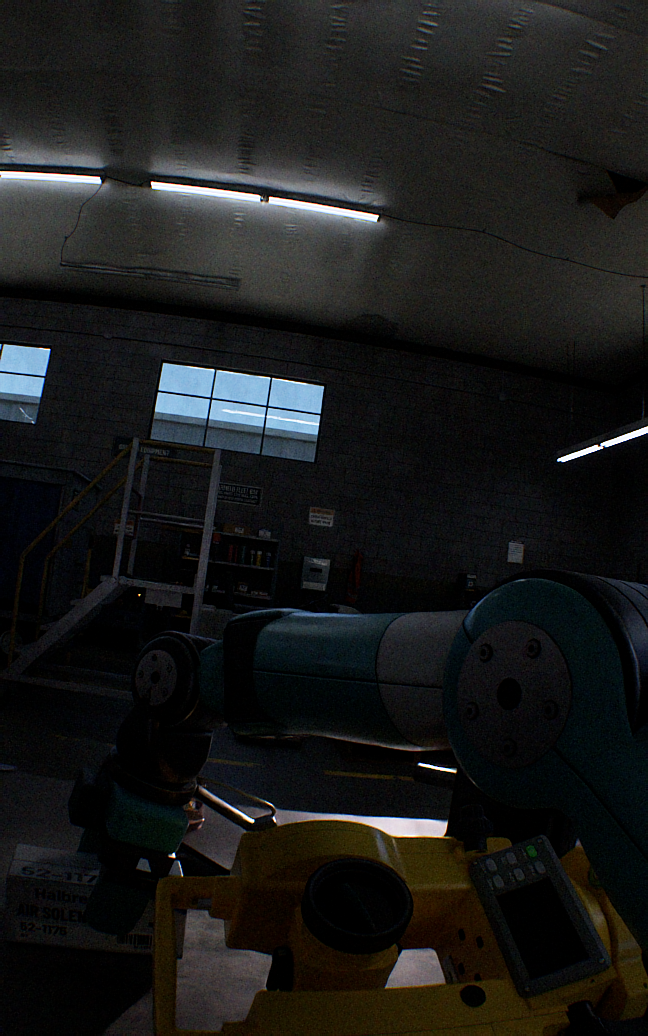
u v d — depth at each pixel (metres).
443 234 7.167
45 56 4.828
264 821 0.510
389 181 6.324
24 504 6.223
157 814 0.455
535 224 6.653
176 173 6.568
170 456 9.668
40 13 4.326
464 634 0.275
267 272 8.569
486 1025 0.309
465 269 7.832
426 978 0.481
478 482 10.148
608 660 0.220
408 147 5.752
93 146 6.100
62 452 9.506
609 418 10.495
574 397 10.449
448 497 10.077
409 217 6.942
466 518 10.084
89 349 9.662
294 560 9.754
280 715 0.406
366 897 0.351
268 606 9.617
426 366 10.205
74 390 9.592
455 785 0.709
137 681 0.479
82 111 5.538
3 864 0.577
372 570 9.867
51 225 7.720
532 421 10.330
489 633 0.260
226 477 9.740
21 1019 0.352
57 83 5.178
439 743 0.313
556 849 0.693
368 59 4.678
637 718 0.213
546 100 4.806
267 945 0.407
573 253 7.064
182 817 0.463
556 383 10.430
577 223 6.461
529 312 8.643
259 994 0.309
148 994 0.414
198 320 9.874
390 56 4.623
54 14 4.334
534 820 0.654
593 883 0.406
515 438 10.274
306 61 4.792
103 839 0.450
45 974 0.411
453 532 10.044
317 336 10.052
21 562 4.552
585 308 8.258
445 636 0.304
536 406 10.361
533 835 0.651
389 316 9.344
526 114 5.032
